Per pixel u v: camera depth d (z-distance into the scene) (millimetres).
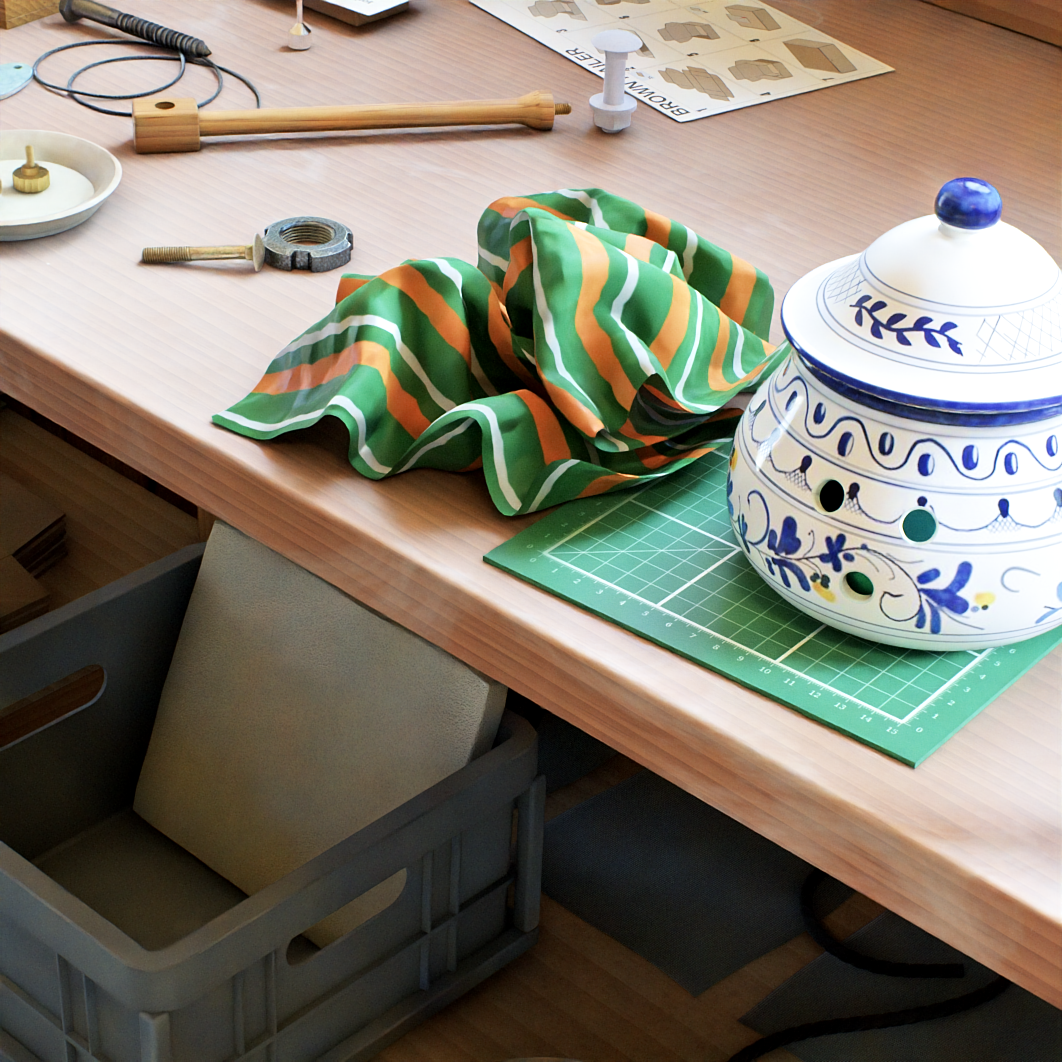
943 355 800
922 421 803
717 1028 1502
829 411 823
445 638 898
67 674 1557
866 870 791
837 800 789
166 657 1619
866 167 1200
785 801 805
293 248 1081
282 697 1546
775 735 815
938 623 821
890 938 1575
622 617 865
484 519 919
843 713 822
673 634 857
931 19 1372
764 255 1115
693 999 1522
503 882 1501
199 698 1590
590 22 1344
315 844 1530
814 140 1225
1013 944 758
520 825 1491
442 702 1467
